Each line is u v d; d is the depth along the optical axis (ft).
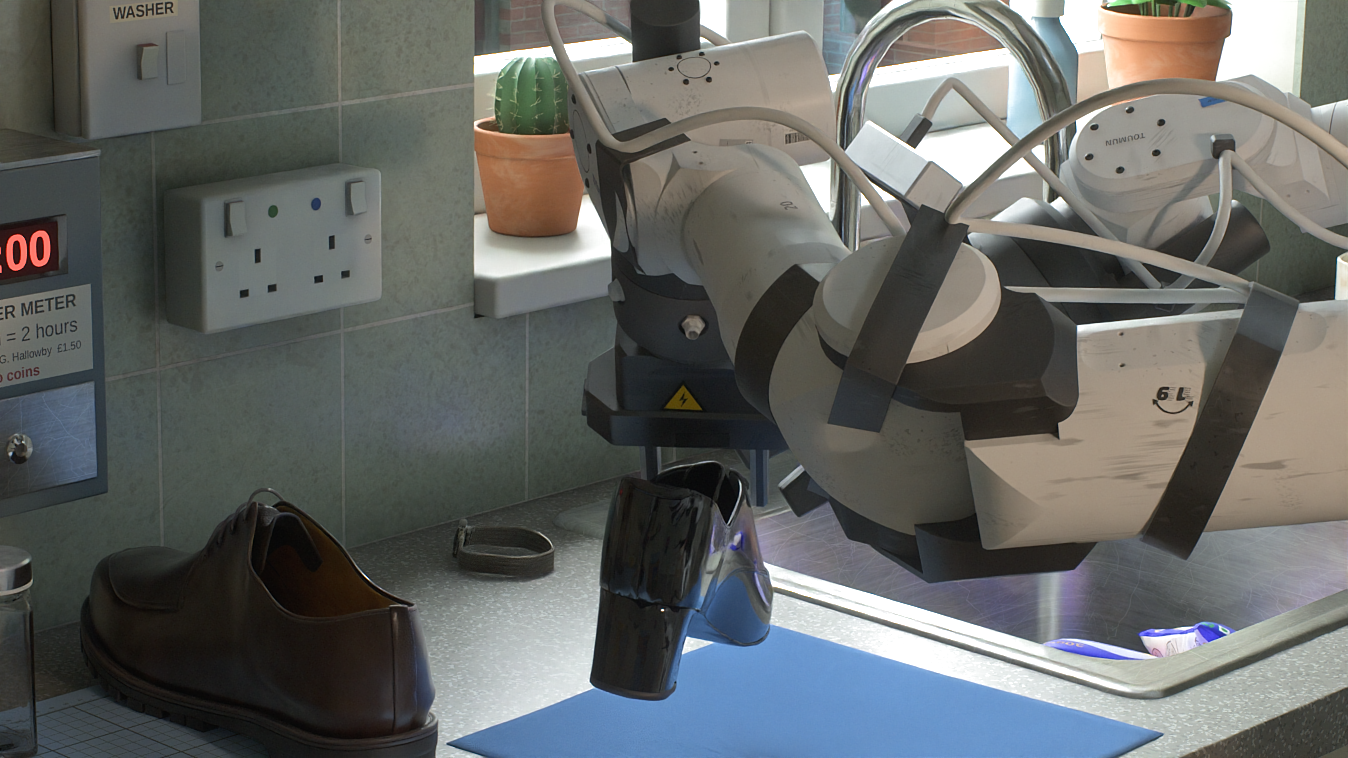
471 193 7.241
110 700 6.194
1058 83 7.209
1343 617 6.778
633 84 5.133
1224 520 4.367
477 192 7.927
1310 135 4.067
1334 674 6.468
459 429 7.347
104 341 6.212
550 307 7.392
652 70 5.156
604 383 5.629
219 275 6.604
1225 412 4.283
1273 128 5.716
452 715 6.167
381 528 7.228
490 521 7.393
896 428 4.460
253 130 6.761
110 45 6.322
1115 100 4.189
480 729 6.097
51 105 6.384
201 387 6.785
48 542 6.572
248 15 6.696
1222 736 6.119
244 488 6.920
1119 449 4.315
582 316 7.567
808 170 8.546
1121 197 5.746
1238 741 6.138
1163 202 5.753
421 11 7.036
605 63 8.221
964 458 4.496
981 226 4.517
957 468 4.502
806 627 6.701
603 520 7.386
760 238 4.773
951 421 4.451
